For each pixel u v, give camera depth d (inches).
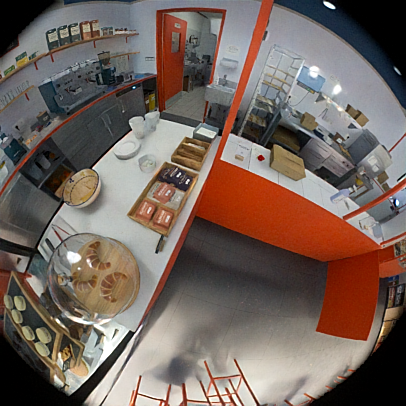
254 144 31.51
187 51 104.34
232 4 22.85
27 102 22.43
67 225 17.63
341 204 25.80
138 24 39.62
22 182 25.09
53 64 22.88
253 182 28.25
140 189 23.37
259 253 53.10
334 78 32.22
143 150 28.51
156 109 100.04
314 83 38.63
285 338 31.49
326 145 50.35
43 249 13.99
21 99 18.59
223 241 54.70
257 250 53.76
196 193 24.27
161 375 21.64
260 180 26.83
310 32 19.78
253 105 56.72
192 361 27.16
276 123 59.41
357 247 27.86
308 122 50.35
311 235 35.53
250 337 33.46
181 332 34.11
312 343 26.63
